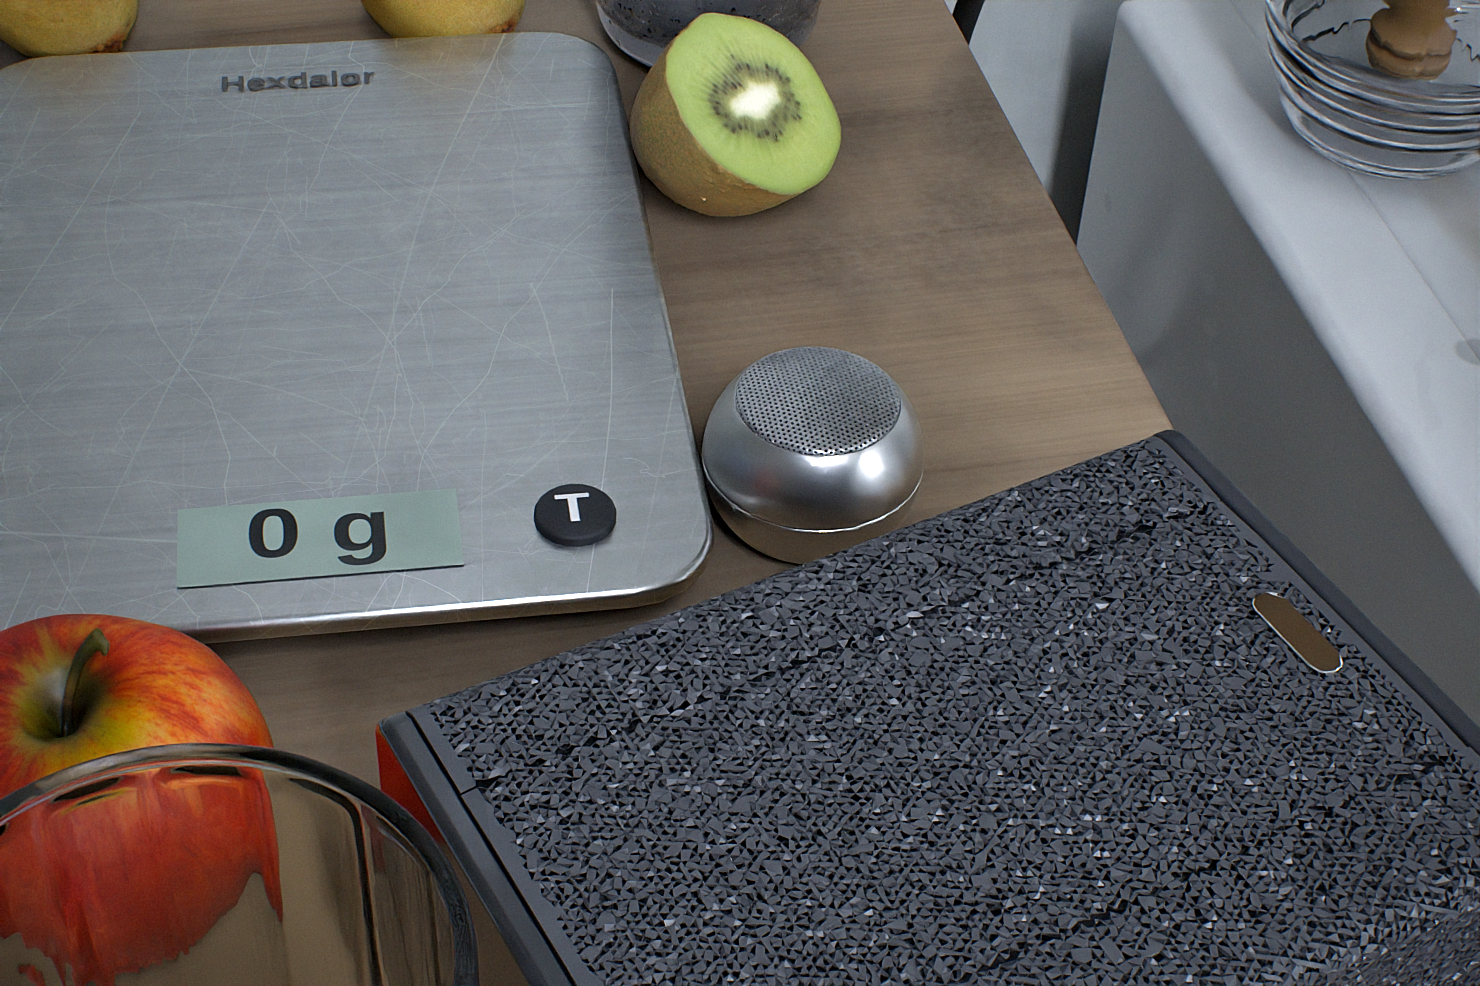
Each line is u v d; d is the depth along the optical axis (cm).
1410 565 65.8
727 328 60.3
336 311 57.4
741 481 52.6
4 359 55.7
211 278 58.1
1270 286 72.4
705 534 52.4
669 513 52.8
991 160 65.9
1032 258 62.8
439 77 64.7
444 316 57.4
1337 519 69.9
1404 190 74.2
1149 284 82.1
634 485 53.4
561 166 62.0
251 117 63.0
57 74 64.1
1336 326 69.3
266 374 55.6
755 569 54.2
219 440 54.0
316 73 64.6
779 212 63.9
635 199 61.0
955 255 62.8
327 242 59.3
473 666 51.7
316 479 53.2
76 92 63.5
